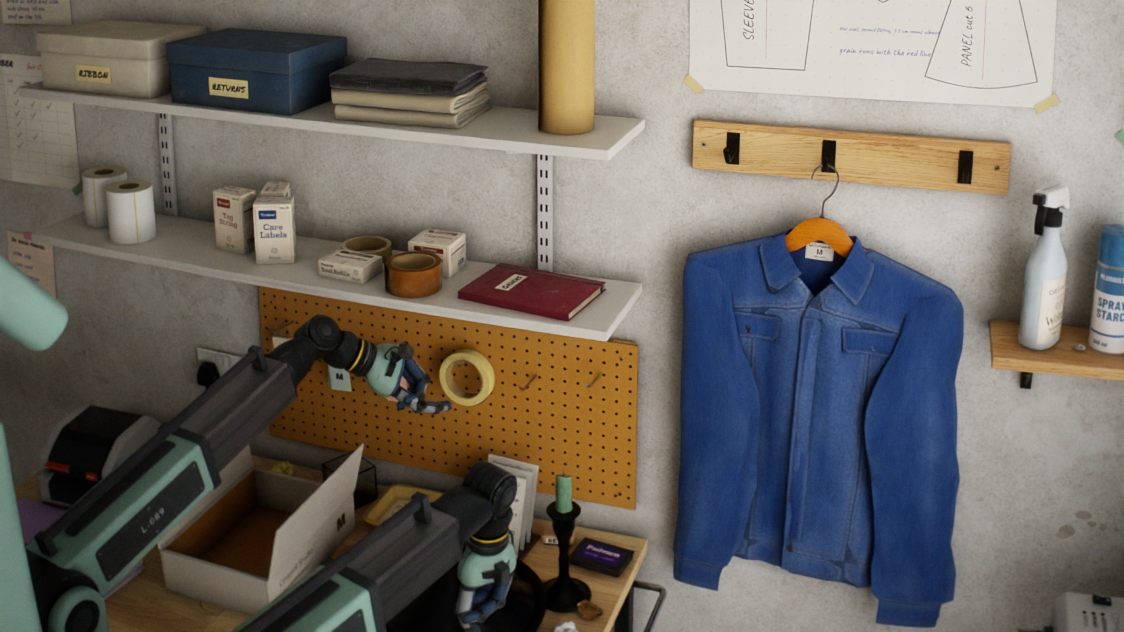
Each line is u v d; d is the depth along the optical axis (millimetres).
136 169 2226
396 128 1776
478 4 1946
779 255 1770
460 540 1344
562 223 1954
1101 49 1653
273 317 2146
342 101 1814
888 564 1788
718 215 1868
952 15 1712
